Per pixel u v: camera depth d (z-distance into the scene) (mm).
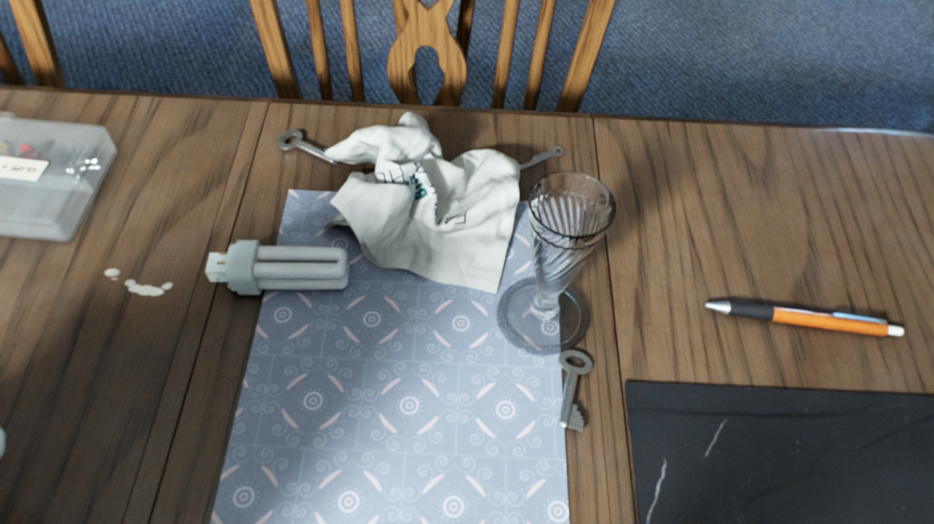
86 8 1902
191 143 597
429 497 428
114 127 605
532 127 621
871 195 586
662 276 531
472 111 638
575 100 882
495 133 615
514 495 430
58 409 455
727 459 446
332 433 449
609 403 469
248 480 430
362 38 1865
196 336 489
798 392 475
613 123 627
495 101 910
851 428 461
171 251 530
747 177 594
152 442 444
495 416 460
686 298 520
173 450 441
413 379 473
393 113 626
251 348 483
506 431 454
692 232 557
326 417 456
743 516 425
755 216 569
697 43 1898
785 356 494
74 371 470
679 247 548
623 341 497
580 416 457
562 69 1817
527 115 630
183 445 443
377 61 1812
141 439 445
